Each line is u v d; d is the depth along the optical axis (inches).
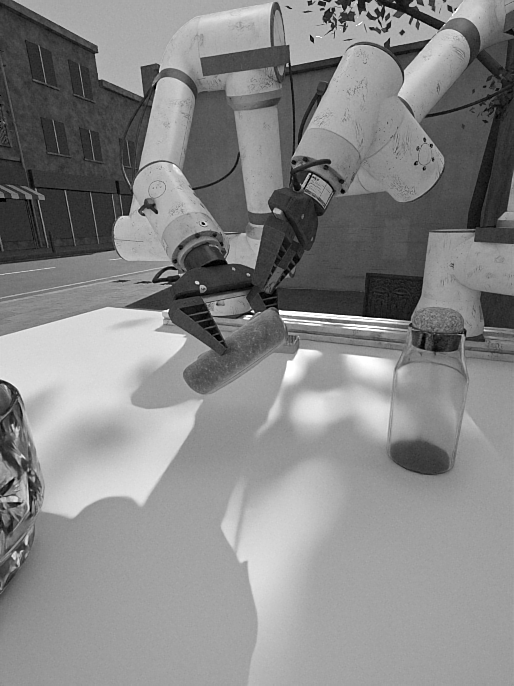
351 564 12.30
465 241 27.69
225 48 25.70
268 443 19.10
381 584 11.61
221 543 13.21
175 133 25.97
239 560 12.53
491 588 11.41
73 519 14.46
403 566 12.19
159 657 9.80
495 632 10.21
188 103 27.01
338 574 11.96
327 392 24.61
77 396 24.88
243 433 20.05
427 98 22.37
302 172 16.79
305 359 30.57
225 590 11.53
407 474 16.55
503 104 143.68
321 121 16.11
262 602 11.14
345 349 32.71
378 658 9.67
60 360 31.64
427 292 30.73
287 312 39.89
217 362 17.21
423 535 13.36
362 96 15.68
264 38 24.84
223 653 9.85
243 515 14.45
